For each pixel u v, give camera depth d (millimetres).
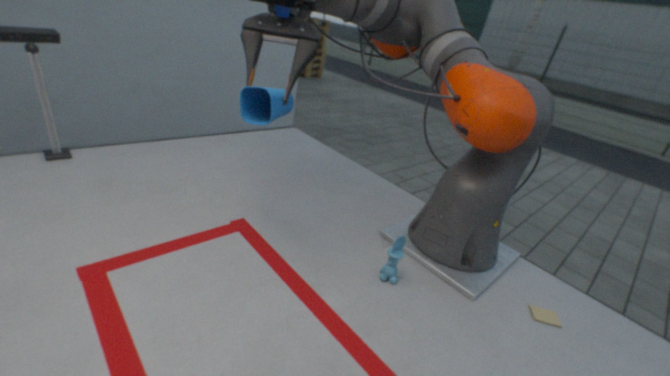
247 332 567
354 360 556
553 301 781
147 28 2560
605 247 2687
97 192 845
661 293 2250
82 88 2456
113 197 838
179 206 854
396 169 3375
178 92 2930
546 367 612
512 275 843
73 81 2403
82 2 2244
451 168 820
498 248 914
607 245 2724
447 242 795
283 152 1284
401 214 1019
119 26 2438
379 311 660
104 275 620
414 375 551
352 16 783
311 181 1108
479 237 778
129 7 2427
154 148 1121
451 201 782
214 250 732
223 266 694
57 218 734
